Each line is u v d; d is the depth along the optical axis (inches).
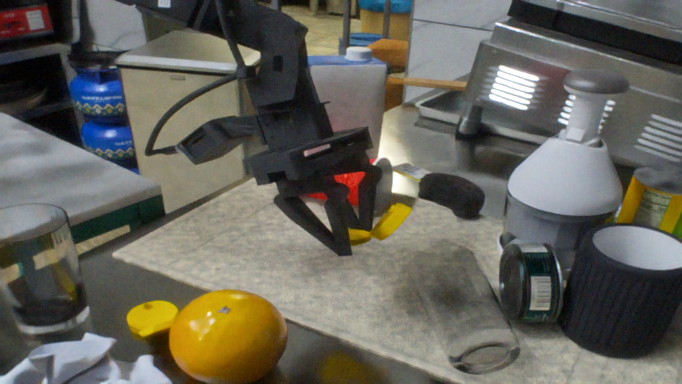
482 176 33.37
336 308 22.59
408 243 26.75
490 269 25.17
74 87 78.44
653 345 20.47
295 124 19.35
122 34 83.81
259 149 74.59
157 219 28.17
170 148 21.54
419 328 21.73
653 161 31.90
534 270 20.42
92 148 83.01
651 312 19.16
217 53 68.23
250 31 18.39
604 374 19.99
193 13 17.63
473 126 37.80
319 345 21.00
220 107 67.75
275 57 20.33
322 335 21.46
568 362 20.44
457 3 57.34
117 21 83.00
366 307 22.69
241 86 65.94
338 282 24.00
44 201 26.78
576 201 22.18
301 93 19.04
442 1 57.99
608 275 18.89
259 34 18.20
